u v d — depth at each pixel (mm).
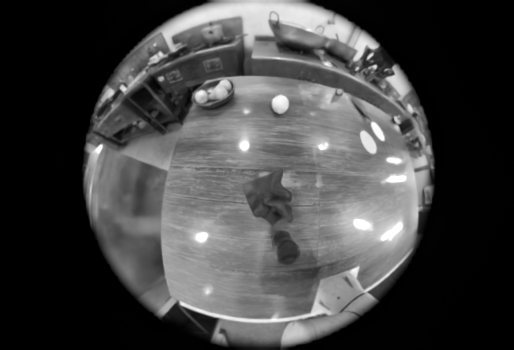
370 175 333
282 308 200
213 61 560
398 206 283
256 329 517
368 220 282
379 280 176
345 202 307
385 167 345
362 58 115
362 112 419
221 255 265
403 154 376
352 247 258
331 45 504
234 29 529
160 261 579
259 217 299
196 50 493
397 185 316
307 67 536
